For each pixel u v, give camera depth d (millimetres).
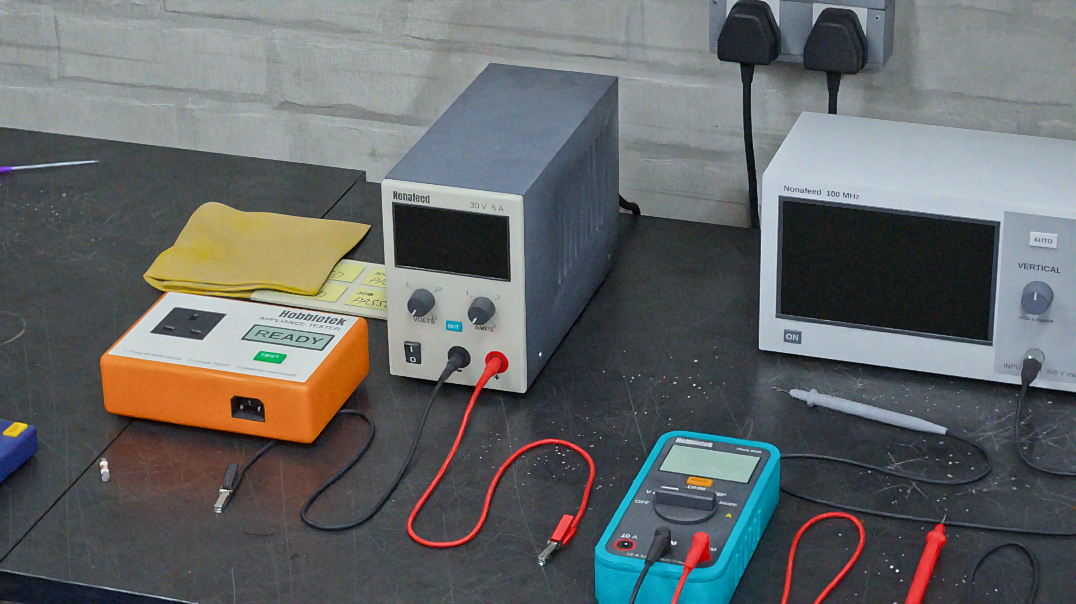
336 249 2313
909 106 2288
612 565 1808
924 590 1832
